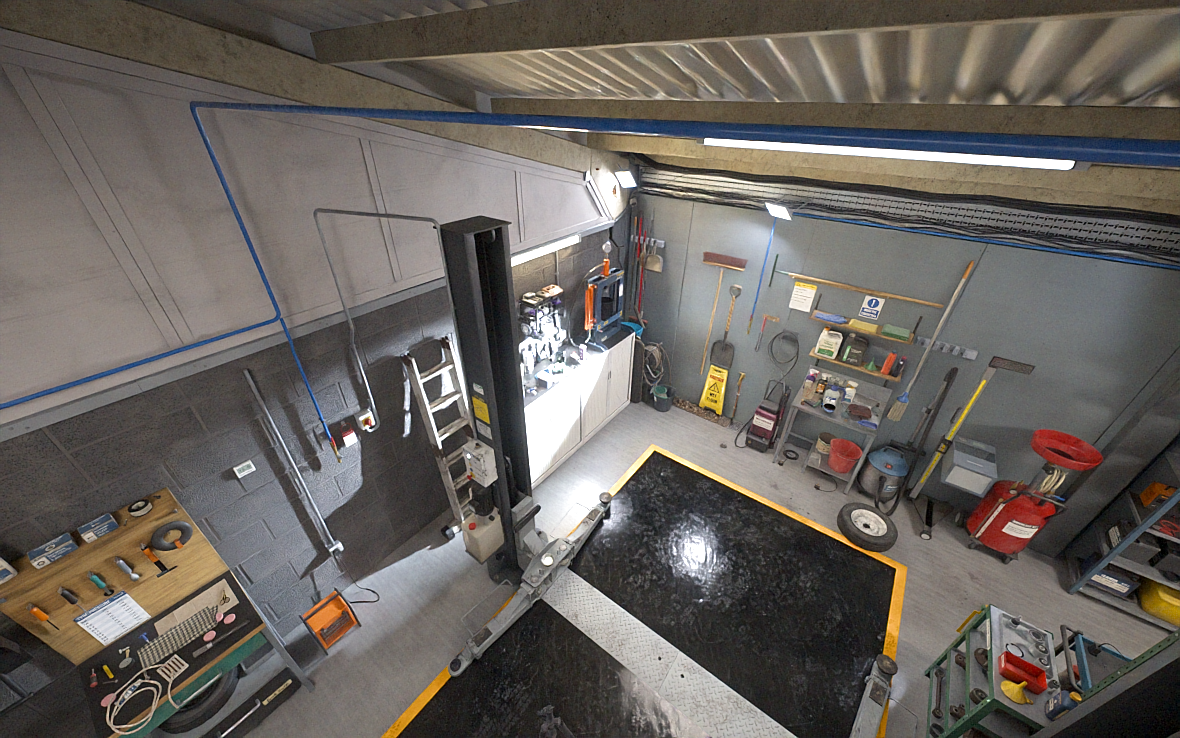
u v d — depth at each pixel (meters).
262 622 2.400
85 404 1.903
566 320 4.706
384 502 3.509
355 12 1.800
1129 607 3.315
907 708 2.746
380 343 3.001
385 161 2.625
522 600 3.311
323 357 2.715
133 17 1.668
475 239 2.413
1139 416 3.100
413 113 0.988
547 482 4.468
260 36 2.068
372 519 3.468
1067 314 3.152
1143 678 1.349
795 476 4.569
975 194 3.180
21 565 1.891
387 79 2.575
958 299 3.501
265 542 2.819
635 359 5.254
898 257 3.625
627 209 4.899
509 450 3.280
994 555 3.795
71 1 1.546
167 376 2.098
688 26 1.122
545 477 4.503
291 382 2.616
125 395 1.999
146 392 2.087
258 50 1.984
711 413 5.450
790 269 4.191
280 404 2.605
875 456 4.178
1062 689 2.478
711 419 5.346
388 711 2.797
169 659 2.239
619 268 5.230
